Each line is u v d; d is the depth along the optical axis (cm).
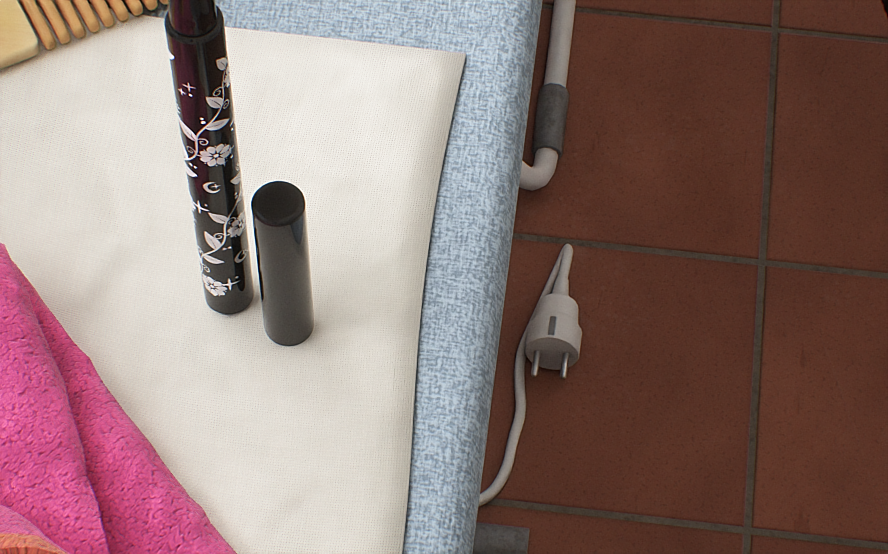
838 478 146.8
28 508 42.7
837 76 164.6
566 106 161.1
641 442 148.2
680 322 153.2
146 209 48.7
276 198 43.4
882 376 151.0
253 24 51.6
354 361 46.7
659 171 159.9
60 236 48.4
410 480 45.3
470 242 48.4
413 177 49.2
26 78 50.6
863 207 158.4
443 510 45.1
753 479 146.9
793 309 153.8
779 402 149.8
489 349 47.5
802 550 144.0
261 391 46.3
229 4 51.9
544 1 168.2
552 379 150.7
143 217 48.6
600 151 160.8
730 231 157.2
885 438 148.4
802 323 153.2
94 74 50.7
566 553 143.8
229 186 43.5
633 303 153.9
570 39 164.5
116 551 43.3
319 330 47.1
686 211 158.1
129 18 51.6
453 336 47.2
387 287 47.7
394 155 49.5
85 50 51.1
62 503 42.7
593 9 167.9
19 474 43.0
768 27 167.1
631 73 164.6
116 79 50.6
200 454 45.5
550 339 148.2
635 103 163.1
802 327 153.0
